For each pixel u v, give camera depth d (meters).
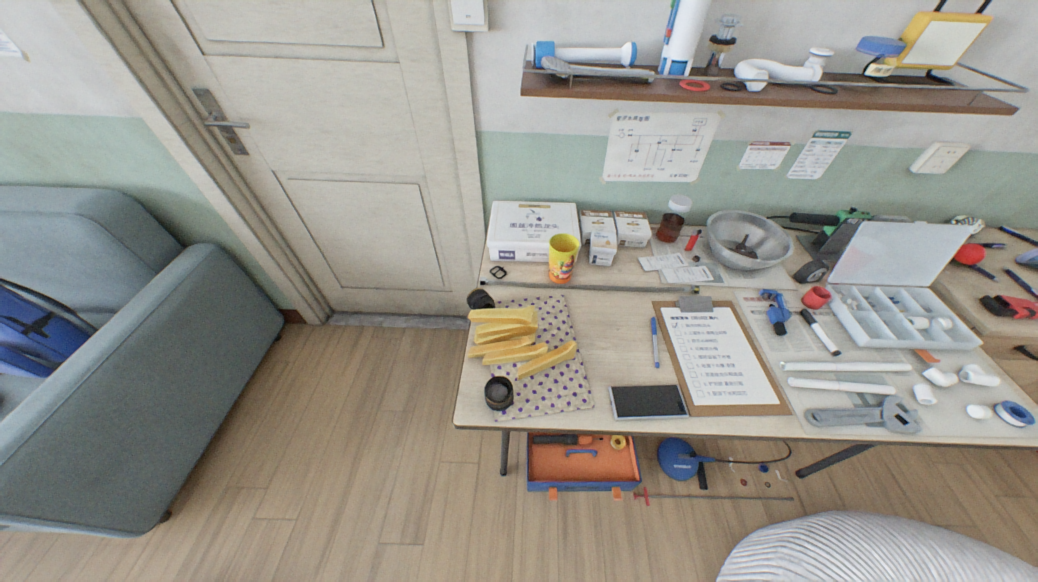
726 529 1.193
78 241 1.054
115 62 0.854
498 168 1.055
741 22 0.712
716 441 1.392
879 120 0.921
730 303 0.925
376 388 1.504
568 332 0.845
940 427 0.714
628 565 1.120
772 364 0.803
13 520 0.797
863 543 0.811
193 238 1.308
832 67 0.832
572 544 1.153
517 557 1.125
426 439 1.366
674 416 0.706
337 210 1.290
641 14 0.765
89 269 1.142
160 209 1.208
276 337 1.634
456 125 0.949
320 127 1.053
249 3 0.832
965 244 1.003
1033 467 1.359
